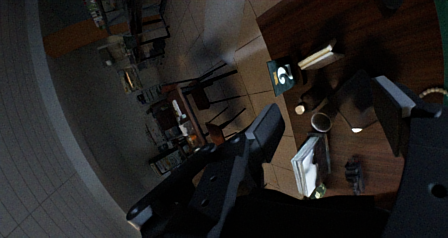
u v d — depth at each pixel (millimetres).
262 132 75
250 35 1231
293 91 343
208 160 72
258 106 1613
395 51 134
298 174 299
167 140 5352
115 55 7077
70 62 2986
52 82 1570
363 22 156
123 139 4908
